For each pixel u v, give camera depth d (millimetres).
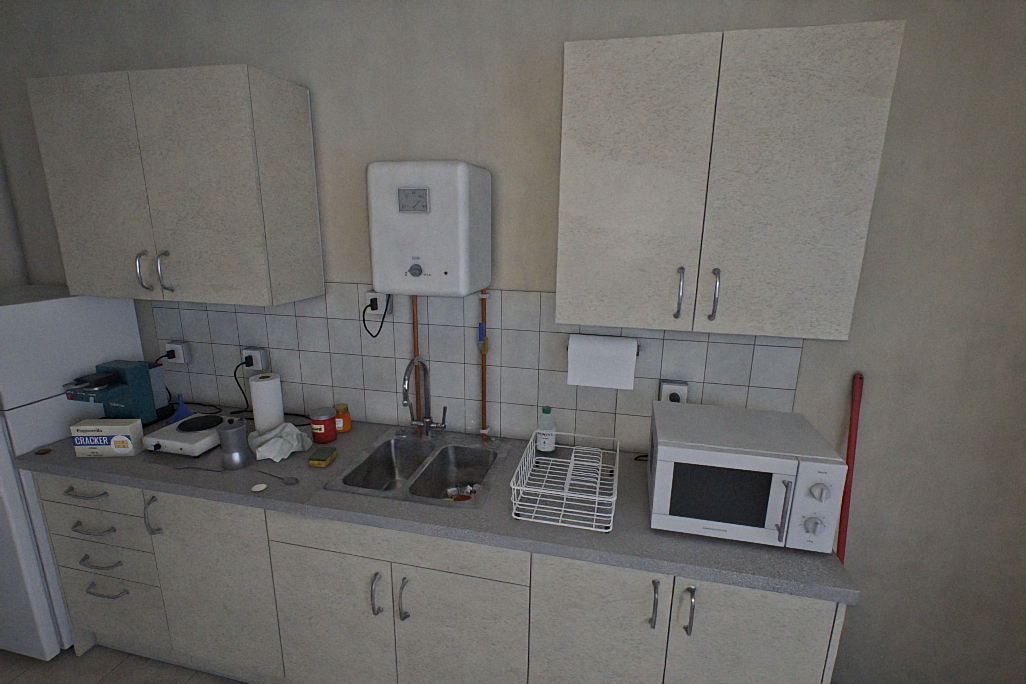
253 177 1600
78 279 1868
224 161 1610
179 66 1929
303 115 1807
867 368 1619
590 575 1372
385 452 1931
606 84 1301
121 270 1811
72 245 1836
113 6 1933
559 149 1679
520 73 1651
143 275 1793
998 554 1660
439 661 1572
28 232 2299
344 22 1744
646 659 1394
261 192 1629
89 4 1955
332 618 1635
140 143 1667
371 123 1807
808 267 1293
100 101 1665
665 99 1278
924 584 1739
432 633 1551
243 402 2238
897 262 1530
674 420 1483
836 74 1182
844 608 1228
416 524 1418
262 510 1594
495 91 1683
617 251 1394
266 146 1637
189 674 1935
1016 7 1329
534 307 1824
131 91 1629
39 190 2227
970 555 1681
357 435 1980
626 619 1378
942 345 1554
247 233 1654
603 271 1415
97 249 1814
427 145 1779
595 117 1326
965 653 1762
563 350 1837
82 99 1679
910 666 1819
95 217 1782
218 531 1661
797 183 1254
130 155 1687
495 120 1705
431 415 2030
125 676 1923
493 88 1682
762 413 1548
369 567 1547
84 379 1847
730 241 1321
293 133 1761
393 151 1812
